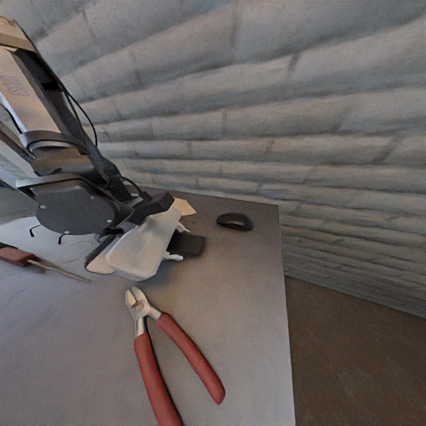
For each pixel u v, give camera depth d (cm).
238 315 16.2
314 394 48.3
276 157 35.8
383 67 20.4
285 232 57.0
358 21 18.5
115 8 26.2
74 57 35.9
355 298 76.1
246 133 34.3
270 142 34.0
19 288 20.1
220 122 34.6
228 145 38.1
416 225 35.4
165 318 15.2
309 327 65.2
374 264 52.1
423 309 61.5
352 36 19.6
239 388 11.5
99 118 48.4
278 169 37.9
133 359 13.2
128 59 31.7
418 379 50.5
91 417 10.5
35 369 12.8
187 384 11.7
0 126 115.7
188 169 50.6
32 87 15.0
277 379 11.8
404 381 50.2
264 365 12.6
